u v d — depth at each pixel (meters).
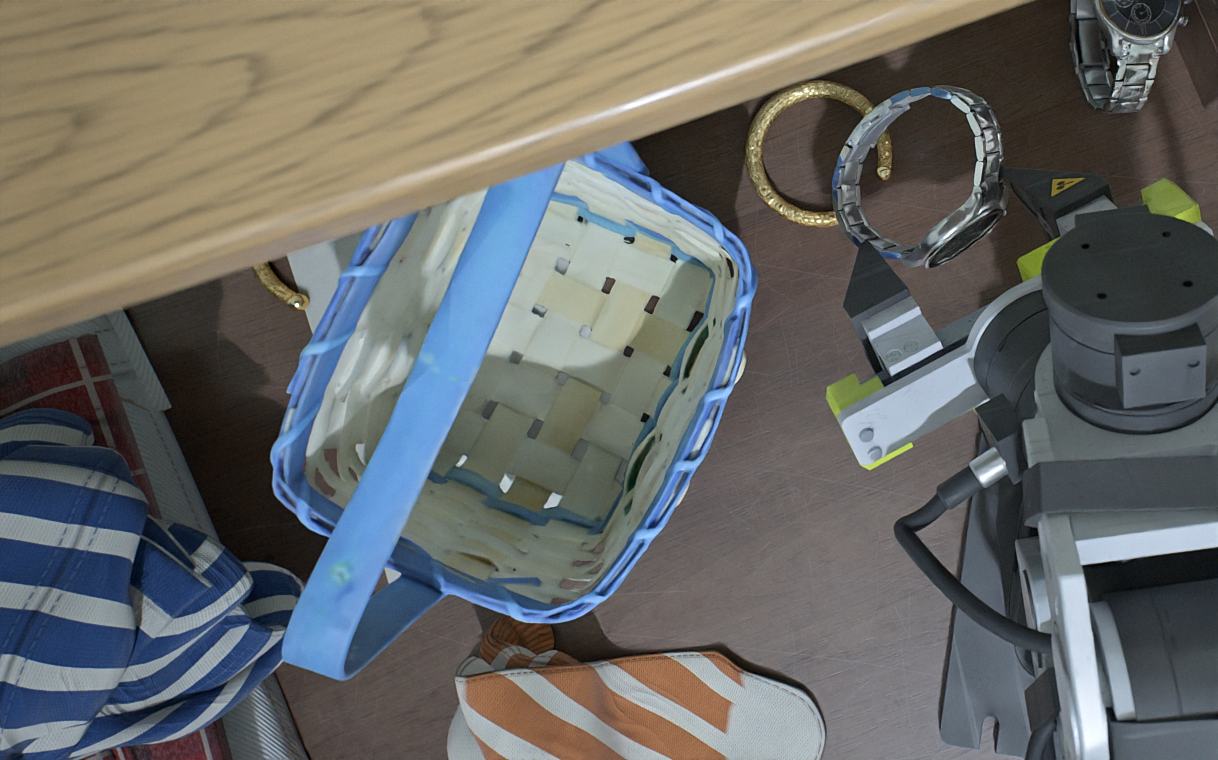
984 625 0.446
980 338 0.500
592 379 0.662
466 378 0.437
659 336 0.661
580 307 0.664
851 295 0.534
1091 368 0.396
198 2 0.229
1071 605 0.360
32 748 0.537
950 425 0.662
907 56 0.673
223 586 0.575
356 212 0.231
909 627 0.656
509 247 0.437
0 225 0.227
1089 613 0.396
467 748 0.618
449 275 0.616
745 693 0.648
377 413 0.604
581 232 0.664
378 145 0.228
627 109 0.229
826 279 0.666
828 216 0.661
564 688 0.623
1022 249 0.667
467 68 0.228
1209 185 0.669
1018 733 0.644
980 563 0.649
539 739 0.609
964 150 0.670
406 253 0.572
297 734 0.652
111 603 0.531
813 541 0.659
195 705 0.578
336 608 0.427
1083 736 0.365
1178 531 0.375
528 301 0.661
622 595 0.657
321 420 0.559
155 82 0.228
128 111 0.228
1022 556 0.545
